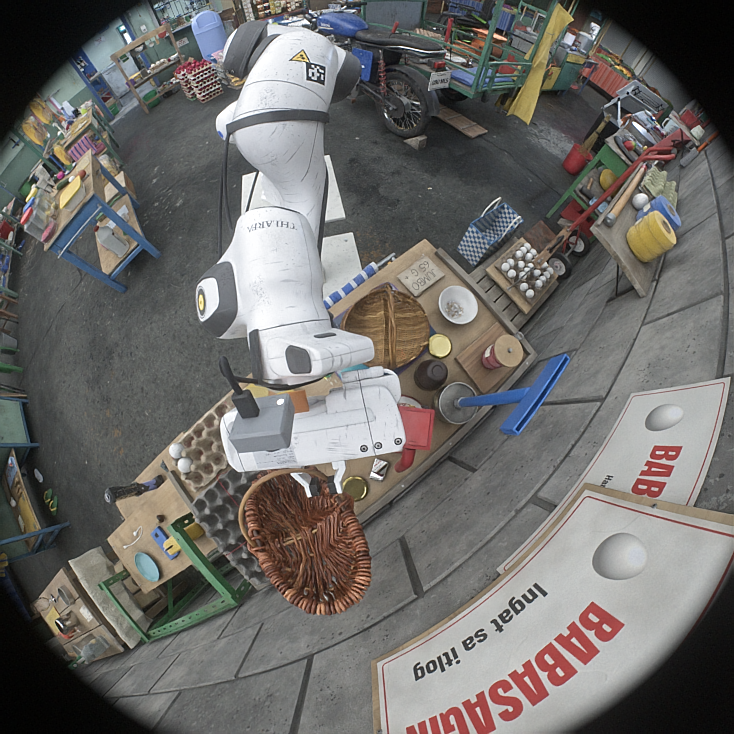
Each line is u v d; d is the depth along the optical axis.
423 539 0.402
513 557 0.225
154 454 1.246
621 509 0.152
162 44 1.539
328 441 0.269
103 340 1.370
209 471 0.652
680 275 0.281
